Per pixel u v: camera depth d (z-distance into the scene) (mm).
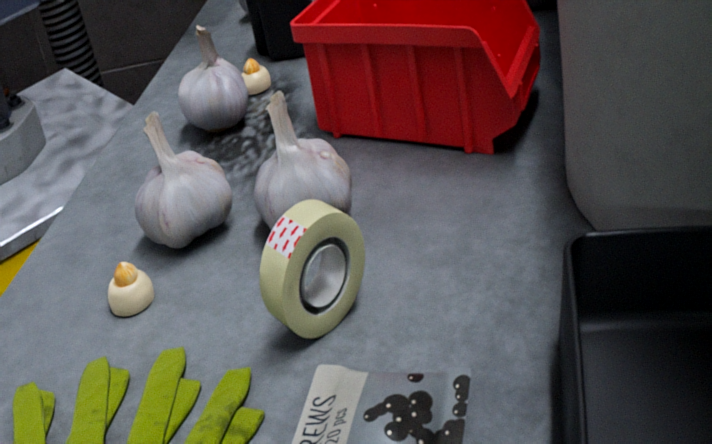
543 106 413
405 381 273
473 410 263
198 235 449
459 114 406
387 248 375
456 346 296
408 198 403
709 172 229
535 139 389
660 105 237
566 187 340
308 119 533
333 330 343
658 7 224
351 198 393
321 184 389
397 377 277
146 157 586
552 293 288
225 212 443
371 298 349
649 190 255
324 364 327
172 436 330
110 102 949
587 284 251
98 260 486
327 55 469
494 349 283
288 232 329
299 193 392
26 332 448
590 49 273
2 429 381
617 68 255
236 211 469
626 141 261
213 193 438
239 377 339
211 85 546
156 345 391
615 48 253
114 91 1861
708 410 200
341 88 472
